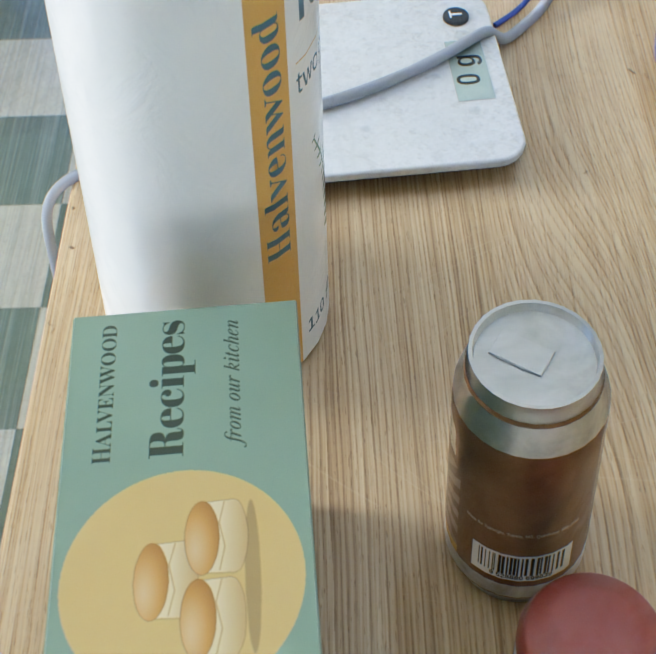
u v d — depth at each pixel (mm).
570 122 805
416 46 833
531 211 751
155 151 556
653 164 776
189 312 526
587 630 496
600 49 855
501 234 739
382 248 735
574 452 504
